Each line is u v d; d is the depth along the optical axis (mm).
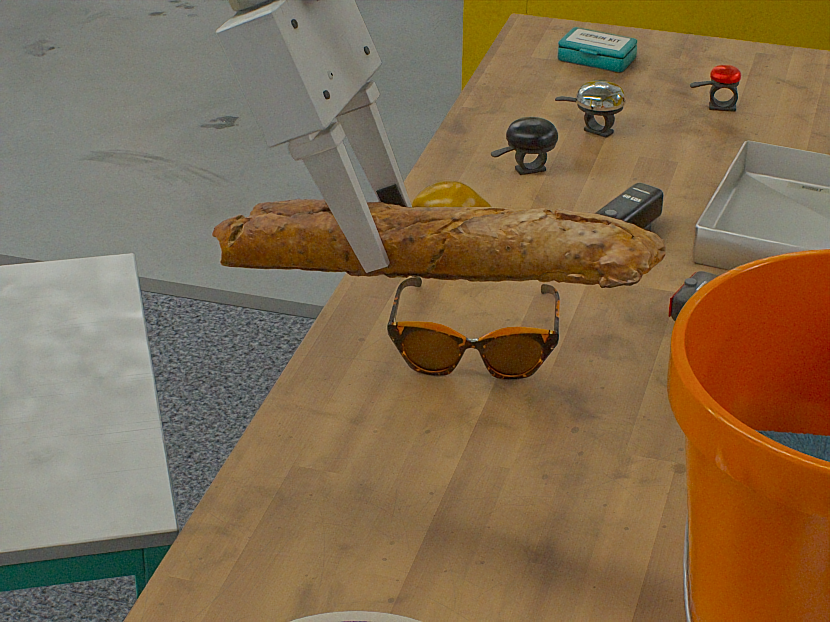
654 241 1140
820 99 2056
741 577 1101
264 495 1427
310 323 3149
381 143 1247
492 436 1497
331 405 1533
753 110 2030
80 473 1539
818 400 1249
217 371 3020
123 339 1717
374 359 1594
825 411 1253
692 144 1956
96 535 1468
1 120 3819
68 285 1800
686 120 2006
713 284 1166
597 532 1392
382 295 1685
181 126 3801
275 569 1351
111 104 3889
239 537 1383
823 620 1075
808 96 2062
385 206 1232
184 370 3022
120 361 1685
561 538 1385
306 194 3551
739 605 1115
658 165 1914
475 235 1173
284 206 1271
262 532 1388
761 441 1021
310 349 1606
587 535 1388
